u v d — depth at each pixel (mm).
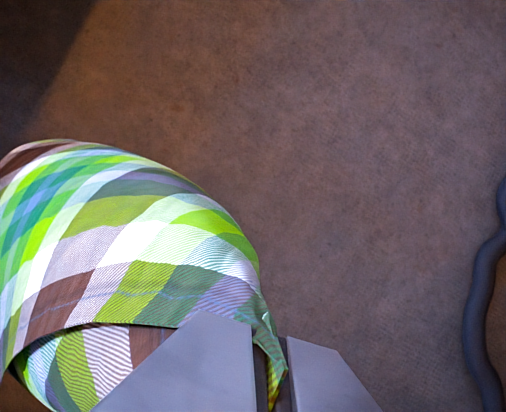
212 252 143
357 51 1247
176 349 88
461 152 1295
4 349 244
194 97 1172
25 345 199
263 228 1198
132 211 199
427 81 1280
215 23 1183
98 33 1134
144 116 1151
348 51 1242
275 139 1206
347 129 1239
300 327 1212
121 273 161
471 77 1304
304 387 91
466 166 1297
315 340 1218
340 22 1239
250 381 88
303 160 1218
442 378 1279
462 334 1291
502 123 1319
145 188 220
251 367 91
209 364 88
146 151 1151
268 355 92
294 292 1210
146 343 135
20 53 1102
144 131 1151
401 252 1261
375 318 1247
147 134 1152
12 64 1099
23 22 1103
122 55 1143
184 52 1169
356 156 1242
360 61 1248
